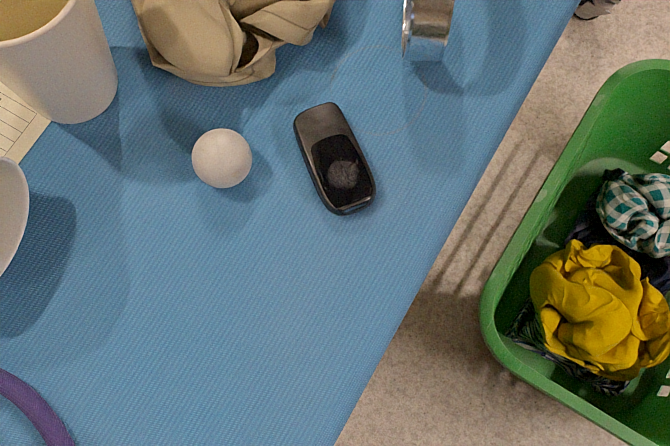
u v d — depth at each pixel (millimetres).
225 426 477
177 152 522
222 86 520
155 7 493
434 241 510
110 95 522
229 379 484
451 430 1348
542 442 1345
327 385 484
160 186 516
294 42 510
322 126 512
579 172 1468
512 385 1369
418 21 469
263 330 492
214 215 511
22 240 506
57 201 513
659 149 1406
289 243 507
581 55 1535
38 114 527
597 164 1473
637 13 1560
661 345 1292
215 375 485
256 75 522
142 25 514
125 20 547
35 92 464
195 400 481
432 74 540
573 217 1445
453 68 541
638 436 1098
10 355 487
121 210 512
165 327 492
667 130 1357
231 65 499
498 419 1353
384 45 545
